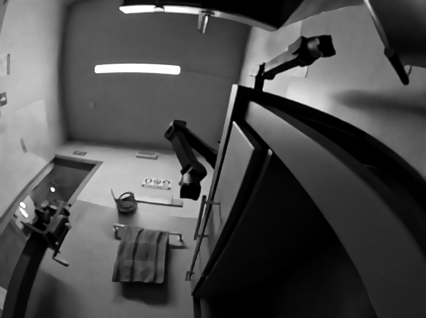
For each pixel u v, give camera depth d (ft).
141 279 2.305
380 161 0.799
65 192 11.855
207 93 6.533
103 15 3.950
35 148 3.712
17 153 2.677
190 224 4.195
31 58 2.497
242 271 1.277
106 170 5.427
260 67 1.841
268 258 1.155
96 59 5.029
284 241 0.995
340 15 1.053
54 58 3.898
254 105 0.747
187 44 5.355
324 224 0.981
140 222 3.873
